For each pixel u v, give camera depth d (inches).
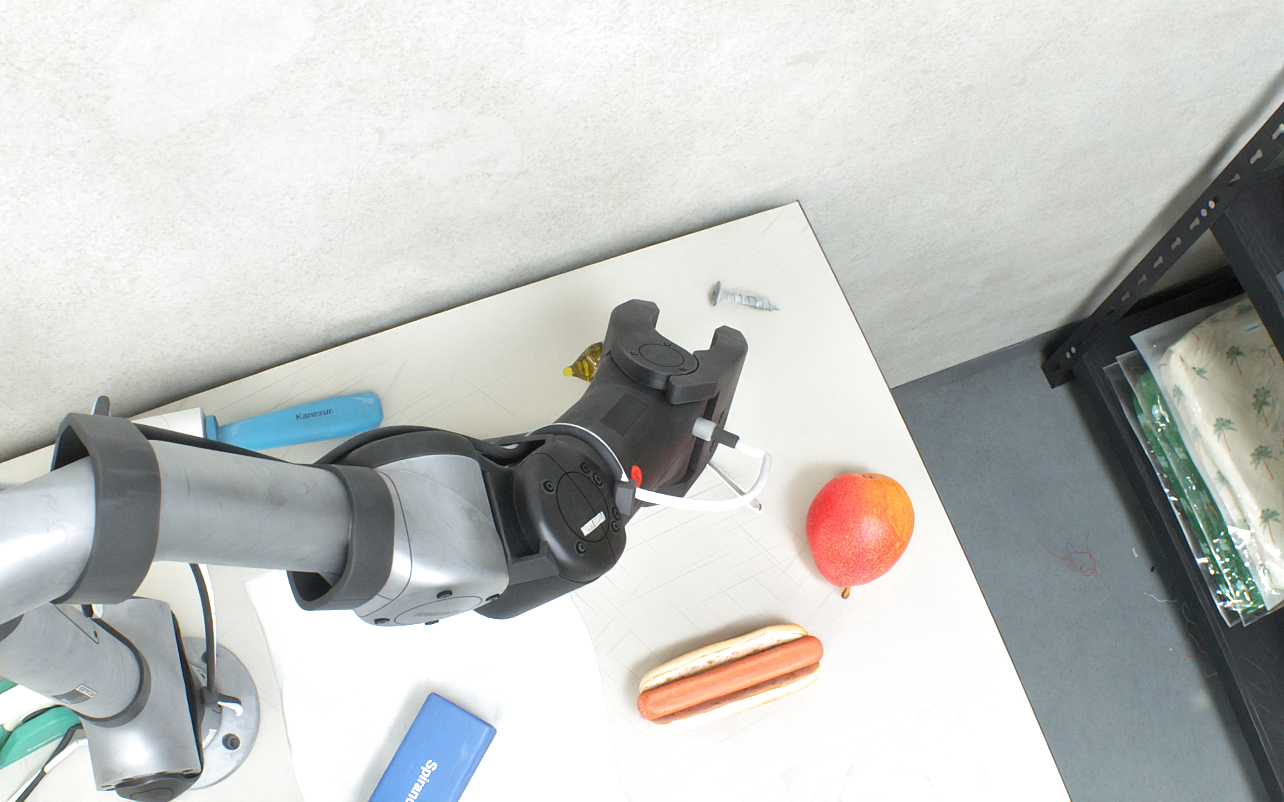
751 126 31.84
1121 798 59.30
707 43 27.32
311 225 28.20
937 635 30.67
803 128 33.00
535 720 29.27
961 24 30.52
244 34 21.09
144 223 25.27
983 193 42.59
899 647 30.51
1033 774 29.36
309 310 32.09
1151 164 46.33
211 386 33.93
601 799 28.68
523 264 34.51
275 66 22.31
